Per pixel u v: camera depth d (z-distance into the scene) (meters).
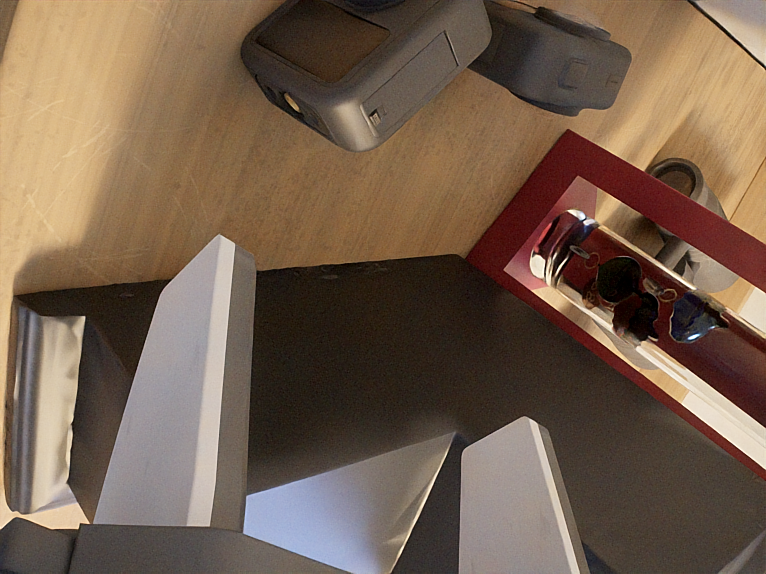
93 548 0.075
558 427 0.288
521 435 0.168
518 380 0.311
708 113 0.514
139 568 0.073
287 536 0.234
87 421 0.269
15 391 0.266
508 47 0.272
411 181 0.358
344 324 0.308
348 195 0.337
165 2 0.233
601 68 0.284
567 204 0.409
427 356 0.306
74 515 0.338
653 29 0.414
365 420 0.256
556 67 0.267
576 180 0.402
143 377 0.124
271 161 0.299
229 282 0.121
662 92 0.458
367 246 0.364
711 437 0.325
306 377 0.267
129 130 0.252
